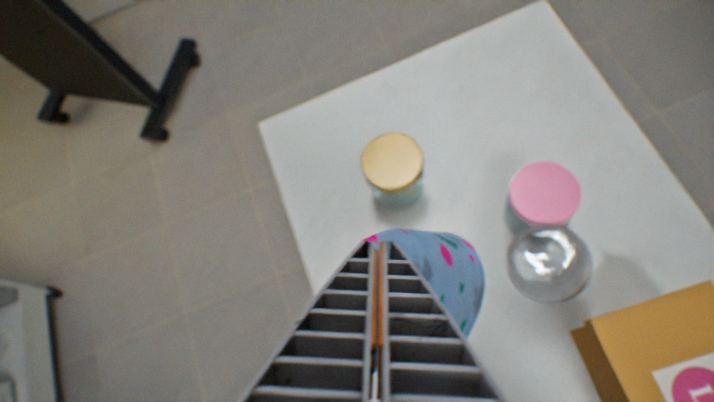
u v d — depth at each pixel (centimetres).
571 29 165.8
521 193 52.6
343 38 183.0
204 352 150.0
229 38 193.8
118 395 150.3
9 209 184.2
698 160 142.3
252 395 10.9
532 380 53.8
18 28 142.1
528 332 55.6
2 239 179.8
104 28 209.3
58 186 183.6
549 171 52.9
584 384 52.7
